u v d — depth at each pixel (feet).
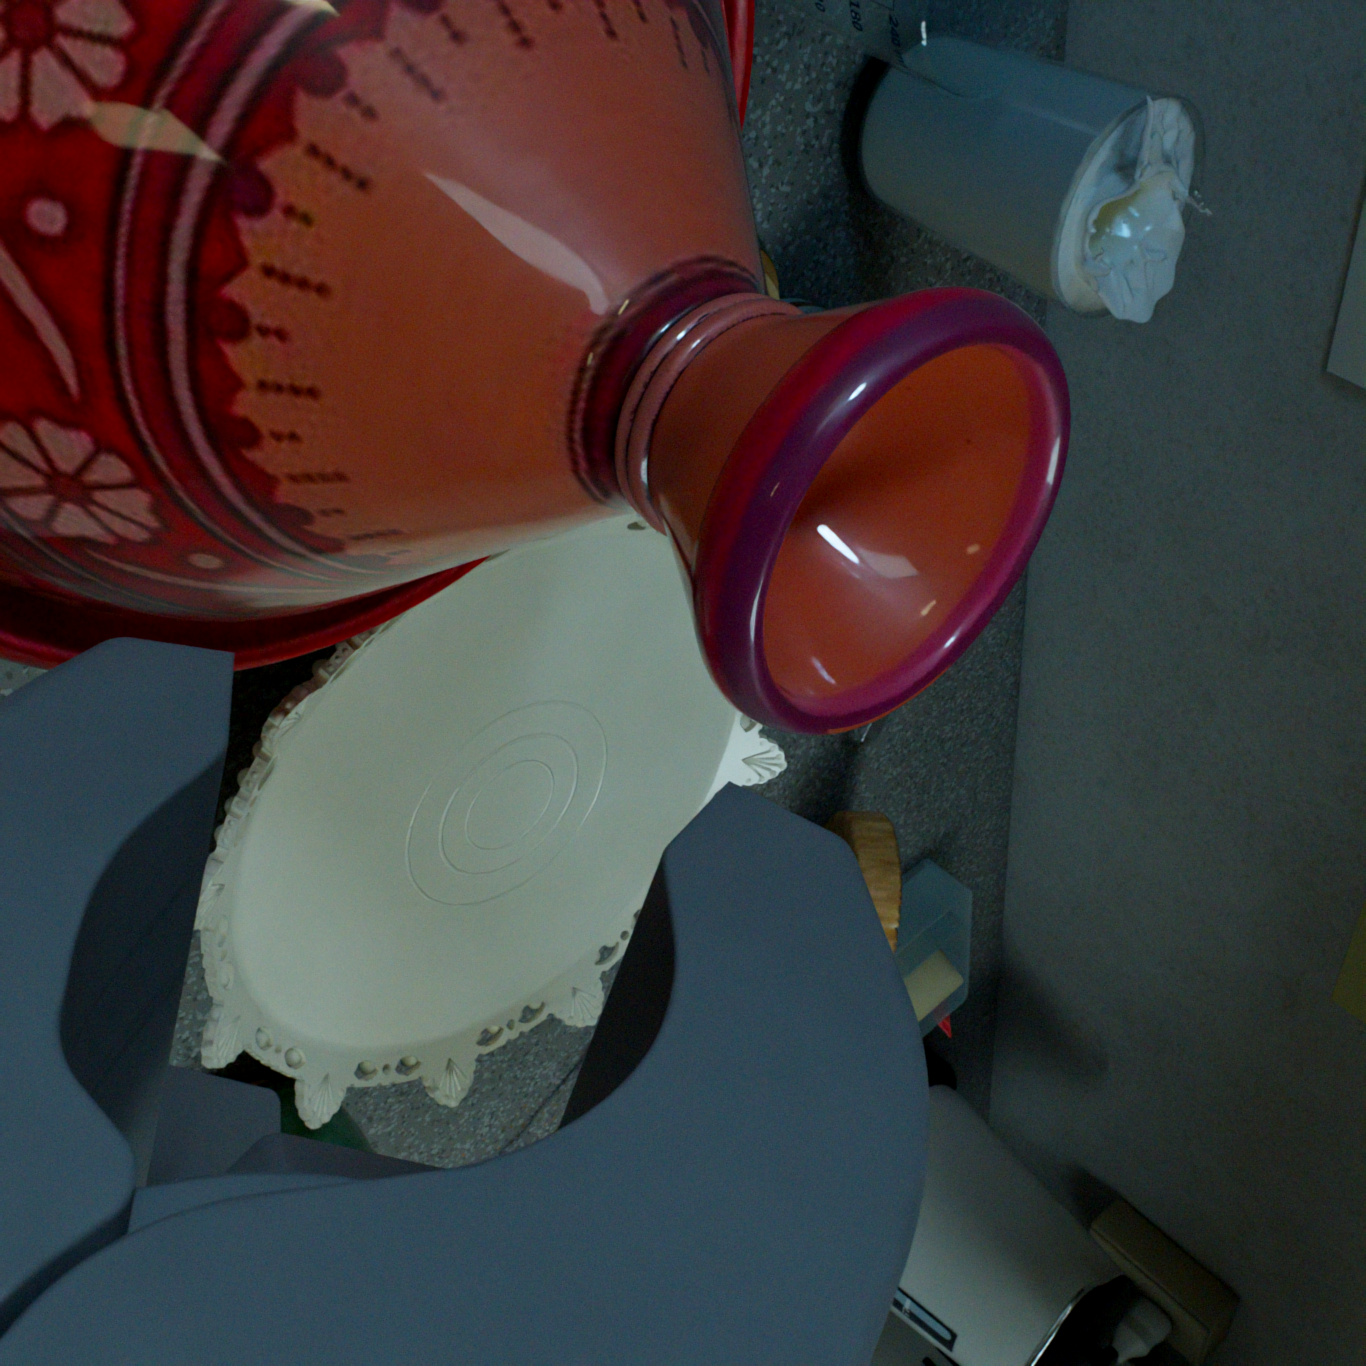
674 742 2.305
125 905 0.463
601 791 2.248
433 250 0.997
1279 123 2.232
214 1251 0.341
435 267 0.999
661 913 0.502
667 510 0.964
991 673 3.282
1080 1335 3.604
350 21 0.990
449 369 1.019
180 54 0.983
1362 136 2.147
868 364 0.847
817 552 1.063
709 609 0.888
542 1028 2.843
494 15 1.014
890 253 2.376
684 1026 0.440
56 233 1.021
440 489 1.091
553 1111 3.020
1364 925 3.003
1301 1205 3.729
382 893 2.047
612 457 1.023
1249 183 2.322
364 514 1.134
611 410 1.005
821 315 0.925
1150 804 3.329
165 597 1.314
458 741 1.993
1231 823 3.158
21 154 1.004
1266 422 2.540
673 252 1.016
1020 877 3.898
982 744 3.423
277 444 1.084
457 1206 0.368
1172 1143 4.038
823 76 2.099
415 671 1.879
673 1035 0.435
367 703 1.854
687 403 0.954
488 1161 0.381
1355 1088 3.320
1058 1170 4.639
